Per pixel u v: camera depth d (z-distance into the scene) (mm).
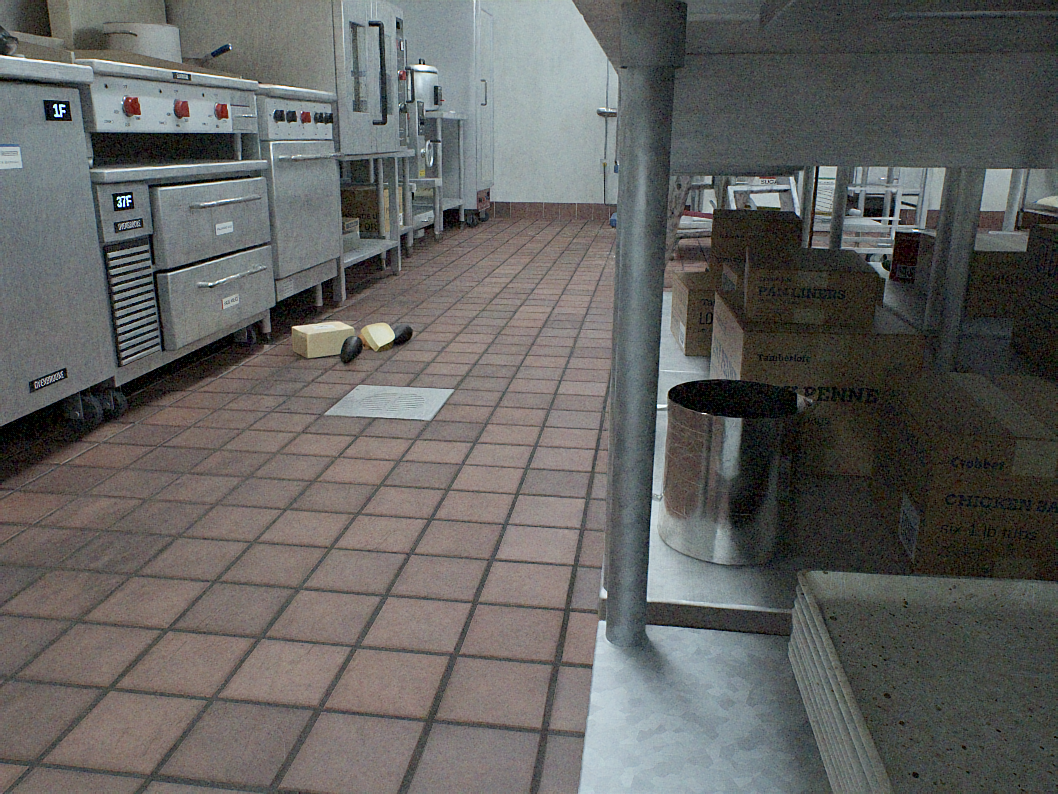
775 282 1408
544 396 2612
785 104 1176
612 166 7910
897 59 1142
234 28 3616
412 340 3314
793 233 2558
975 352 2091
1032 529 1041
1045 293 1958
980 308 2499
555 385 2728
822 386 1388
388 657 1306
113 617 1406
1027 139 1147
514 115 7905
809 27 700
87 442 2201
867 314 1389
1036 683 697
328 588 1503
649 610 1048
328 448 2168
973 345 2162
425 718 1173
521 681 1251
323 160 3536
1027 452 1017
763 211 2825
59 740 1125
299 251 3338
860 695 681
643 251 777
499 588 1507
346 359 2944
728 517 1111
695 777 713
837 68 1155
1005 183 7491
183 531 1716
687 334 2180
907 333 1361
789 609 1026
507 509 1824
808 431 1411
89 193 2131
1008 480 1030
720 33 941
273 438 2235
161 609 1431
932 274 2288
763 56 1164
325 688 1231
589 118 7821
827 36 960
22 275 1917
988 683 697
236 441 2212
